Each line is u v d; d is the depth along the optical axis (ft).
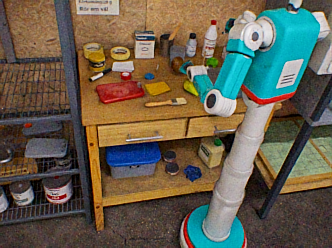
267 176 6.473
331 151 7.136
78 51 5.510
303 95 5.038
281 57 3.187
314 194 7.419
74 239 5.986
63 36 3.617
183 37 5.913
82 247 5.885
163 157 6.304
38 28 5.158
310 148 7.140
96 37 5.500
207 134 4.994
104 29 5.439
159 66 5.418
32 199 5.976
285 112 8.084
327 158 6.948
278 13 3.133
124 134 4.547
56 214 5.840
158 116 4.447
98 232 6.137
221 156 6.197
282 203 7.125
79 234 6.072
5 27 4.859
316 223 6.813
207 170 6.239
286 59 3.239
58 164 6.506
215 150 6.060
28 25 5.086
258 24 3.085
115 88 4.696
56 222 6.212
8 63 5.352
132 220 6.407
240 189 4.786
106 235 6.110
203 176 6.111
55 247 5.831
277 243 6.358
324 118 4.969
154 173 6.040
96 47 5.495
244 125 4.099
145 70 5.272
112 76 5.029
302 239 6.484
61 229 6.112
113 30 5.490
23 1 4.826
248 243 6.292
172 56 5.731
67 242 5.928
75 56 5.523
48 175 5.081
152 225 6.368
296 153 5.402
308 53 3.343
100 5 5.138
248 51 3.084
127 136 4.588
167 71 5.322
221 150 6.078
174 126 4.689
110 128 4.403
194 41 5.618
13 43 5.219
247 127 4.063
